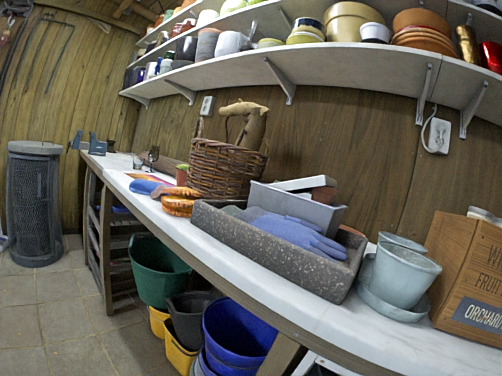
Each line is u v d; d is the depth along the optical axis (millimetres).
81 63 1295
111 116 1750
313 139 839
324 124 807
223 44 766
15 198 932
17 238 996
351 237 505
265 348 632
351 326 213
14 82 837
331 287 266
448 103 448
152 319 990
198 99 1328
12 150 806
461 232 223
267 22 771
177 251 457
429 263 274
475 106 319
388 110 636
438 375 112
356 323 220
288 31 806
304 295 276
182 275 921
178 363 793
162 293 913
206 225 428
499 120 299
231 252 370
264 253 339
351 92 725
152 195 565
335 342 211
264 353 621
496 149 350
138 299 1275
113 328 936
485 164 392
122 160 1300
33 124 1143
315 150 835
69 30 1036
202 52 859
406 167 606
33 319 651
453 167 485
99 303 1075
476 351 111
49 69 1072
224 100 1171
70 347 654
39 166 1023
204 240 392
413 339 179
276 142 952
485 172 393
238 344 711
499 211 349
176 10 1130
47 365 465
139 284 918
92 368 614
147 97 1745
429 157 547
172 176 1067
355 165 731
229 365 476
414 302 235
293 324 276
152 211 485
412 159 590
